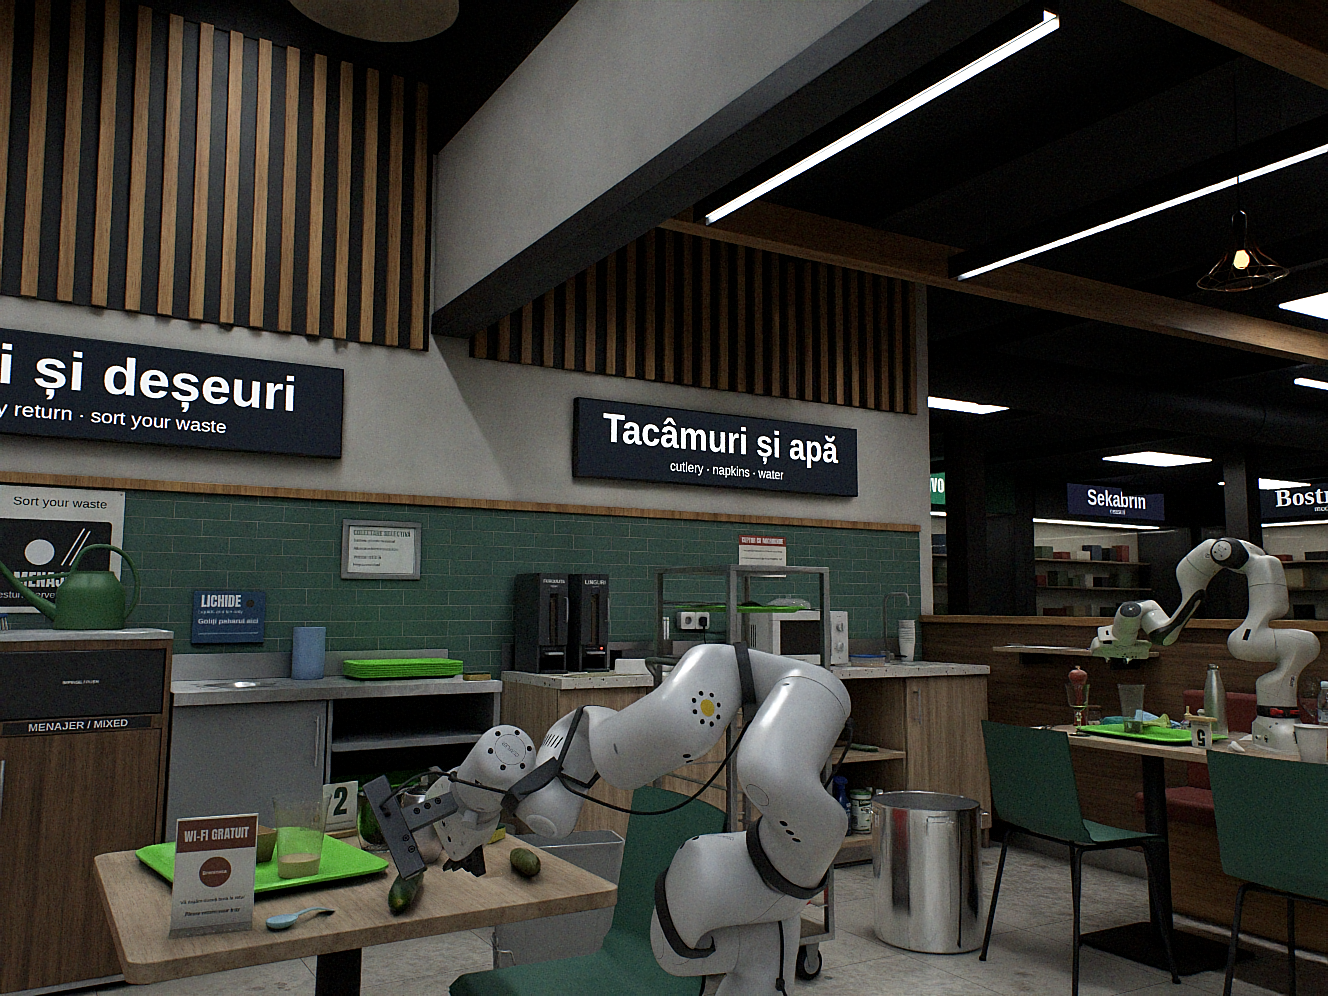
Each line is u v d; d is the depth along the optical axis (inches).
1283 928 154.96
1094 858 197.60
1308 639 137.15
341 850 74.28
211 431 164.21
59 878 130.78
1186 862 167.58
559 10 146.46
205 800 139.43
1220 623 179.06
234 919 59.12
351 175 180.73
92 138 161.24
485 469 188.65
